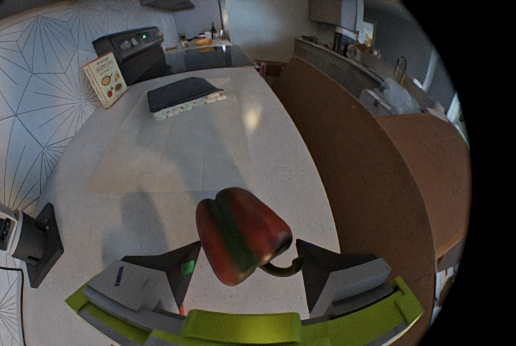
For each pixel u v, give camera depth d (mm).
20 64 123
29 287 137
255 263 95
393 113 399
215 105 328
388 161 147
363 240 172
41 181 284
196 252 118
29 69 162
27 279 147
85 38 318
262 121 274
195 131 283
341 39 829
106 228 199
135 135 312
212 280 146
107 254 176
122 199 223
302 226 159
